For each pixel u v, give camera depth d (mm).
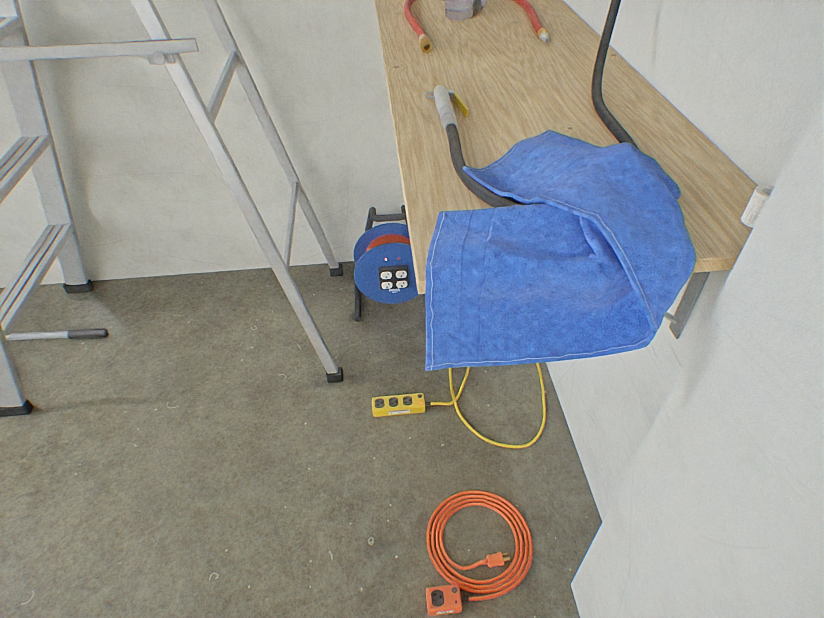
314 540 1286
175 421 1538
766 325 518
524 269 558
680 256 567
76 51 949
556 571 1226
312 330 1484
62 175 1697
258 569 1241
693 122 808
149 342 1763
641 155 667
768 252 508
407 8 1202
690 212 639
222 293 1930
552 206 591
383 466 1424
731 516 597
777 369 508
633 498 845
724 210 641
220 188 1782
